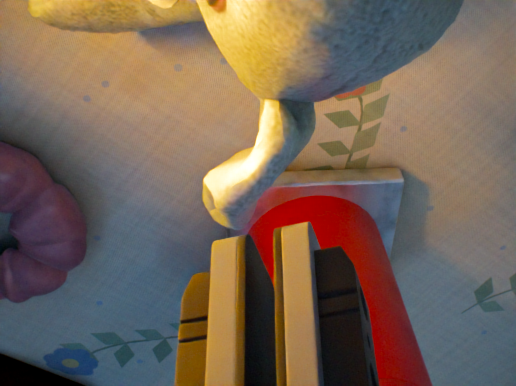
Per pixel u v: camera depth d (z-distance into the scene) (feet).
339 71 0.754
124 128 1.489
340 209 1.540
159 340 1.874
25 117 1.456
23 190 1.440
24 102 1.436
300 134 0.841
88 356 1.885
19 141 1.487
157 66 1.413
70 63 1.394
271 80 0.784
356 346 0.406
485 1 1.394
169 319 1.831
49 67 1.396
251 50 0.761
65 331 1.823
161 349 1.894
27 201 1.465
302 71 0.753
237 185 0.832
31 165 1.443
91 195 1.577
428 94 1.504
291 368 0.393
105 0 1.091
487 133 1.574
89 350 1.872
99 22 1.120
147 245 1.681
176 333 1.864
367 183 1.558
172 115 1.476
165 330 1.854
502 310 1.919
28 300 1.750
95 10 1.101
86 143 1.503
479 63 1.472
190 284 0.473
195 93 1.451
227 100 1.472
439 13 0.749
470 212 1.697
